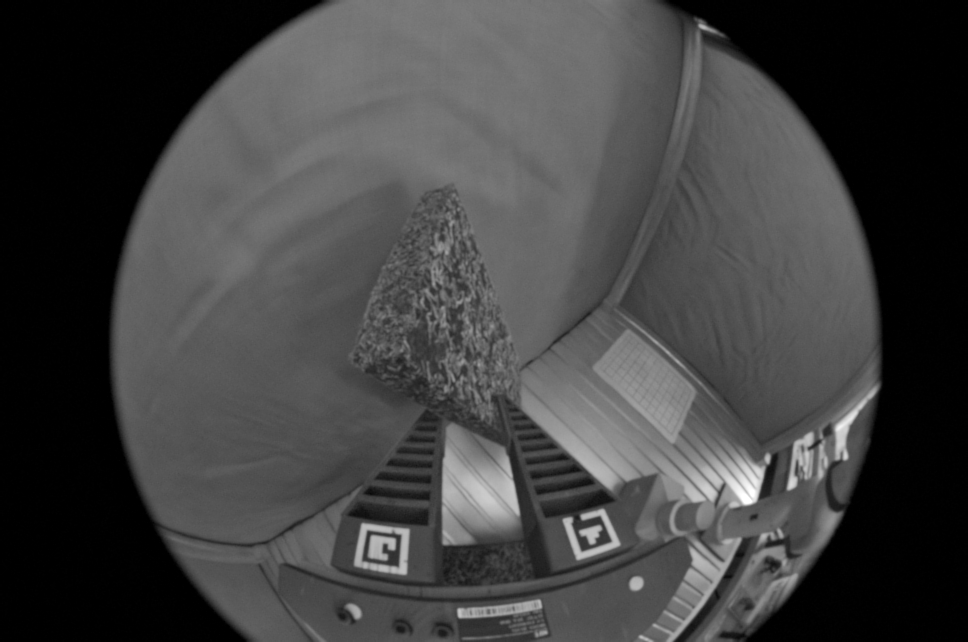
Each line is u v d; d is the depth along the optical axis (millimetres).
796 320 242
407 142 108
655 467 435
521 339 451
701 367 573
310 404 187
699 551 275
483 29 53
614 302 684
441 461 110
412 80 73
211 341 79
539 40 73
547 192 225
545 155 185
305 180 83
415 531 63
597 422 497
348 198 111
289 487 229
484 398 142
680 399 527
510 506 391
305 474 242
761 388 392
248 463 148
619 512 72
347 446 275
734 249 341
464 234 130
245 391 120
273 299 113
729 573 397
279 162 63
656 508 258
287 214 89
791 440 271
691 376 582
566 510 90
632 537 60
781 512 124
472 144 138
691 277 488
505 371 214
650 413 506
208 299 68
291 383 158
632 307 702
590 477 92
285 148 60
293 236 101
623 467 433
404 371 73
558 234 300
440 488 95
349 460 305
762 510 185
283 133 52
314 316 148
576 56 93
